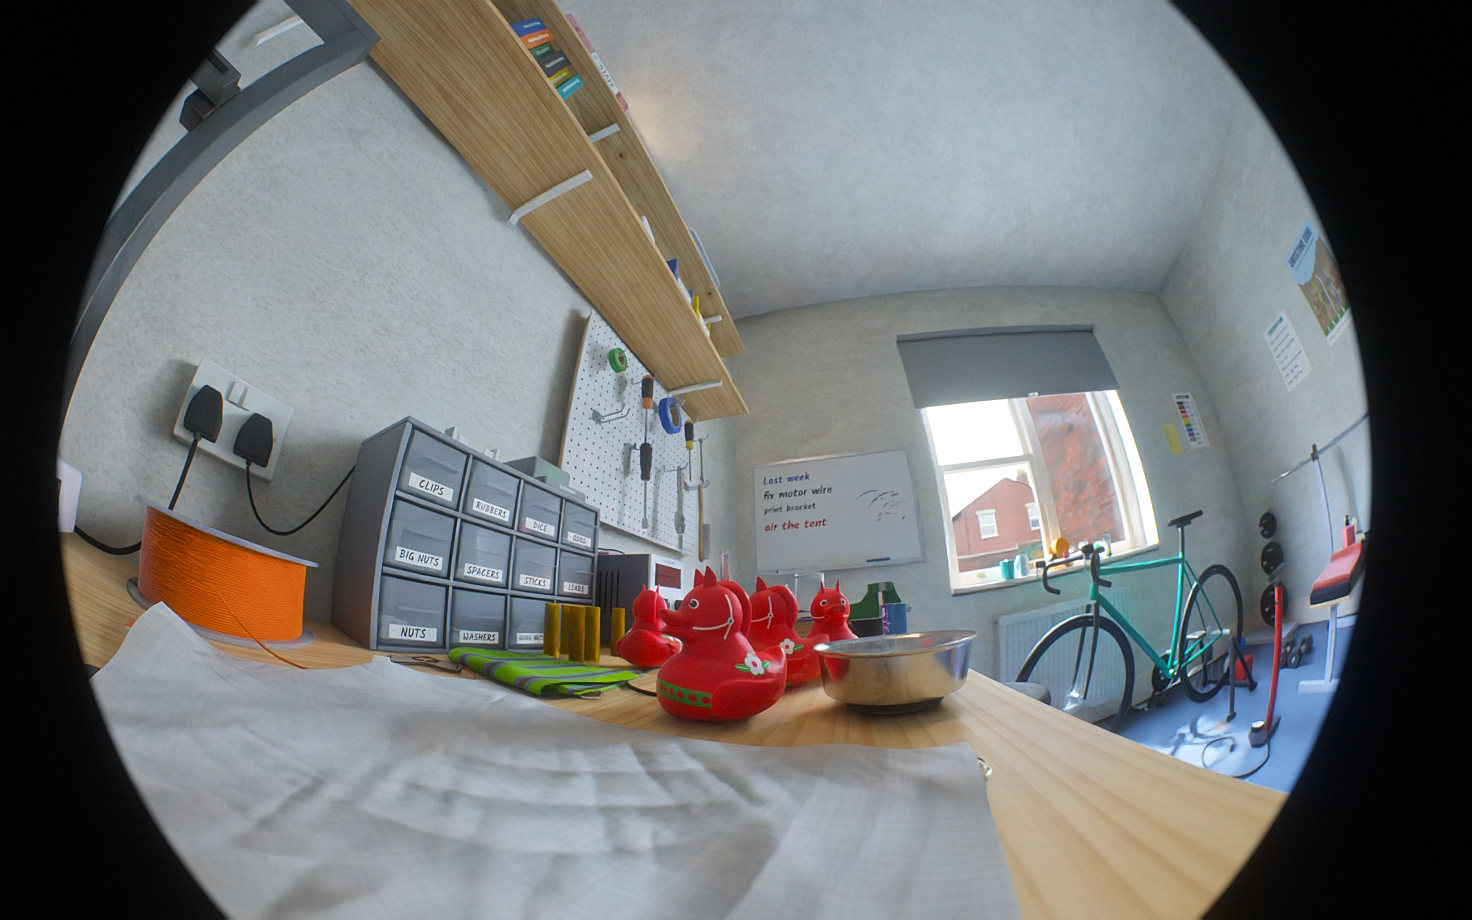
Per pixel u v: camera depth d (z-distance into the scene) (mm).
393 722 100
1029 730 101
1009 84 708
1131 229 1078
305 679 101
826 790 93
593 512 609
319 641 182
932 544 1695
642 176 808
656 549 1154
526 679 228
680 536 1235
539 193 577
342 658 167
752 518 2046
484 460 396
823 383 2185
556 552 504
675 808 85
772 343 2401
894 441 1930
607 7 642
